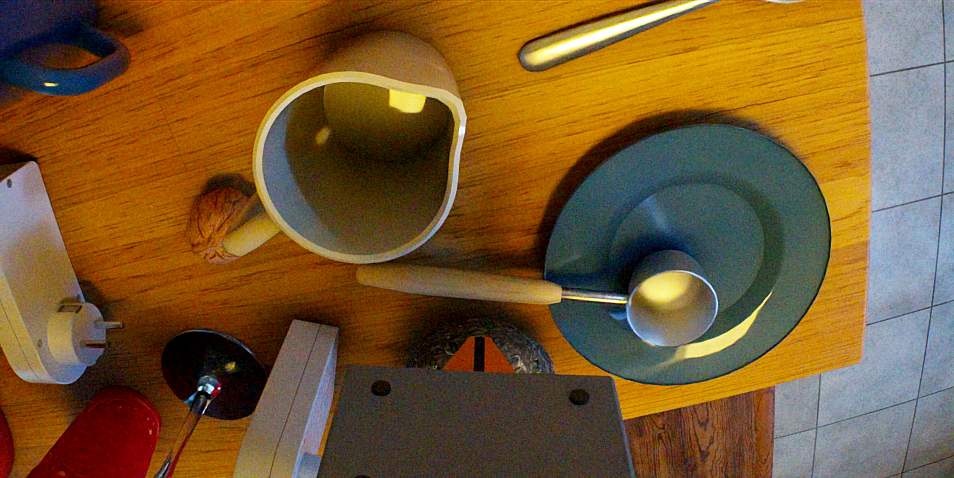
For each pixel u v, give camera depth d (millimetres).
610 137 322
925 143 1235
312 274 363
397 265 339
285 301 372
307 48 307
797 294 341
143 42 307
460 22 299
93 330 359
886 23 1130
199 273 366
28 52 244
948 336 1457
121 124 327
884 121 1220
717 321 359
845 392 1542
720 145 306
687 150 308
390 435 192
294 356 343
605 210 326
